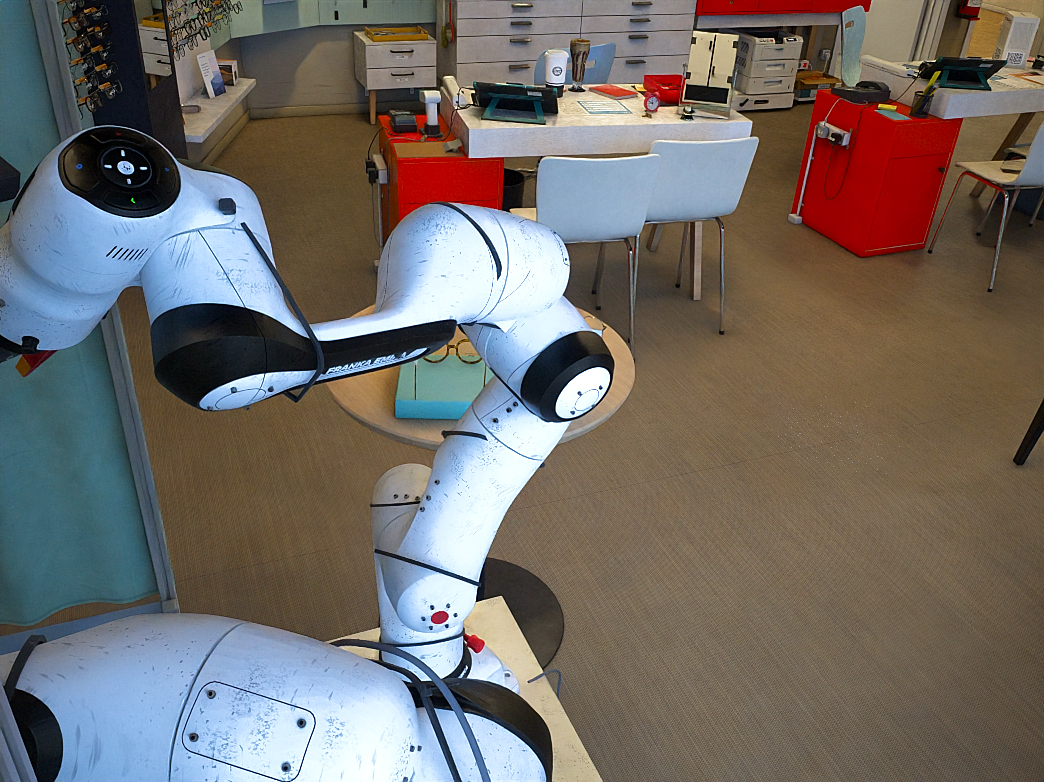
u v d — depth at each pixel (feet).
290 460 9.270
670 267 13.723
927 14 24.291
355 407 5.624
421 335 2.500
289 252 13.502
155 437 9.486
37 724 1.489
